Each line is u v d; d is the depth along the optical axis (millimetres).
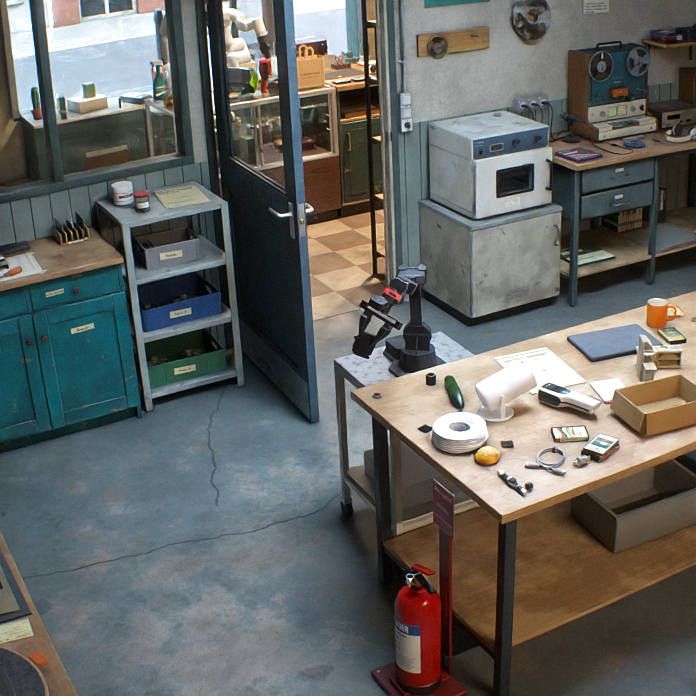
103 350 5231
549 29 6367
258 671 3792
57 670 2577
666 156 6360
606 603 3717
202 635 3978
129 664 3840
